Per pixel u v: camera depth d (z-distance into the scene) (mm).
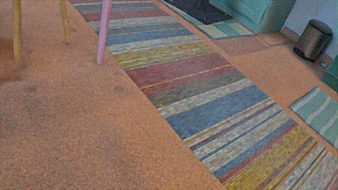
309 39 1808
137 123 900
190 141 899
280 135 1064
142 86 1059
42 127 767
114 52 1195
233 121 1048
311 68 1797
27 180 624
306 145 1062
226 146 927
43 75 947
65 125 801
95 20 1395
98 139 799
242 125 1045
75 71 1019
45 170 663
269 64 1604
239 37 1806
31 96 849
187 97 1085
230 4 2077
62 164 694
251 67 1489
